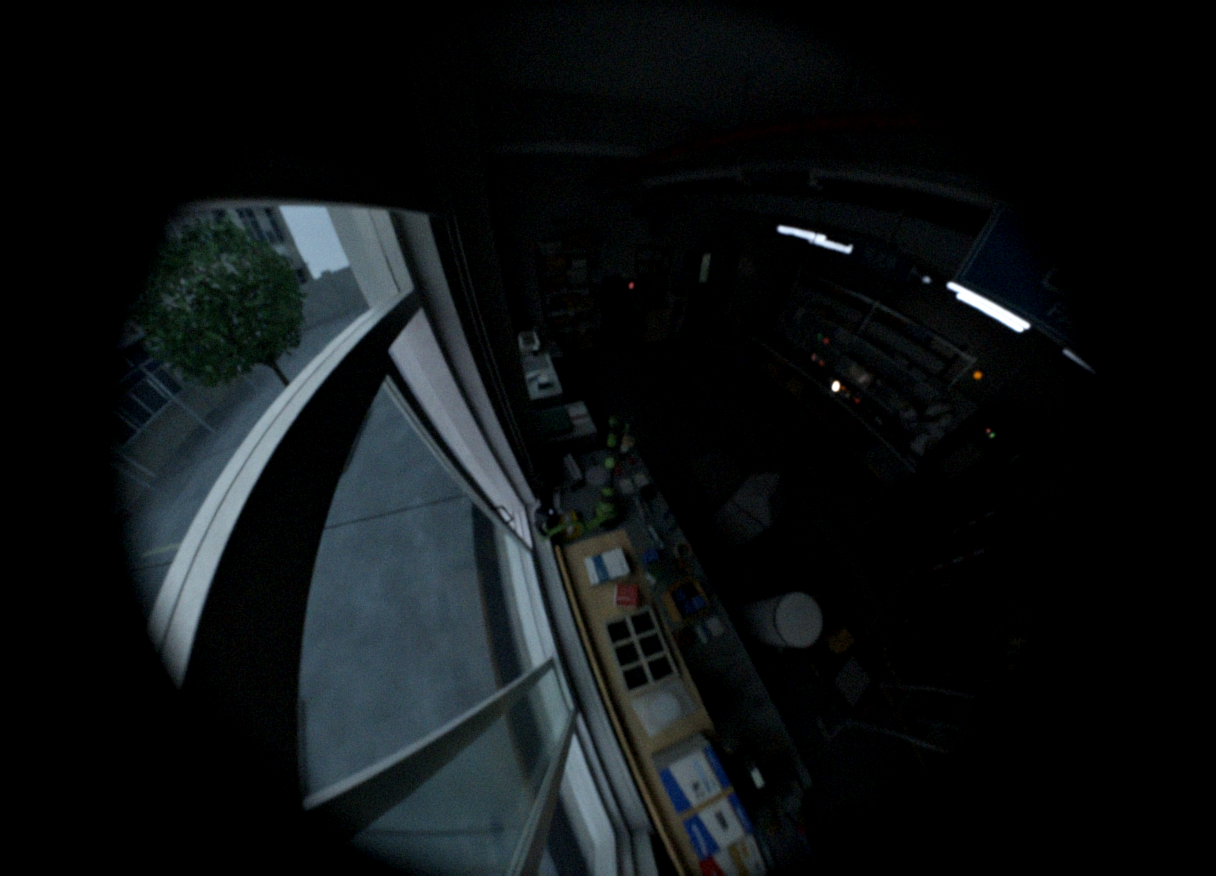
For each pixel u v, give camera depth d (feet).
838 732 2.857
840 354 8.589
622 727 1.560
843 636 3.826
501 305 3.033
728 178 3.399
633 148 4.121
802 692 3.783
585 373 12.836
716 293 15.857
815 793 1.975
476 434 2.572
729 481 8.365
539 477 4.829
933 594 4.550
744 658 2.971
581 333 13.847
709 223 11.273
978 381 7.426
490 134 3.143
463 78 0.948
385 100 0.370
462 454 2.861
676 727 1.534
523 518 4.031
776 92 1.924
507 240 9.483
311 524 0.435
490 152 3.738
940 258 2.059
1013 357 5.171
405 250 1.194
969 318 6.961
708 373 13.127
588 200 9.091
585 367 13.245
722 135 2.566
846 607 5.054
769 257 13.850
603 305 13.510
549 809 0.623
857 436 9.414
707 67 1.739
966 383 8.173
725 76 1.872
